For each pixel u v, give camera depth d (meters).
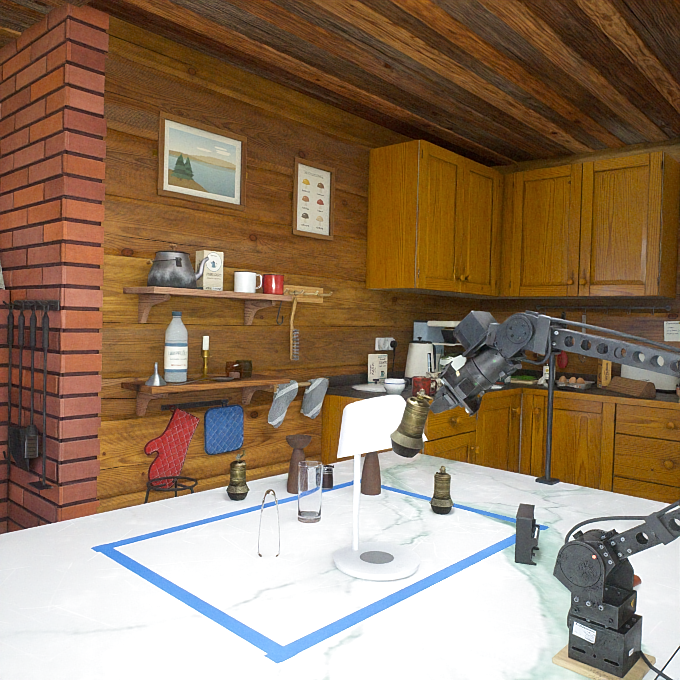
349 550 1.373
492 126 3.176
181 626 1.044
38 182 2.173
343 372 3.086
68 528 1.505
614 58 2.343
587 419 2.996
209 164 2.433
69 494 2.068
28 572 1.241
